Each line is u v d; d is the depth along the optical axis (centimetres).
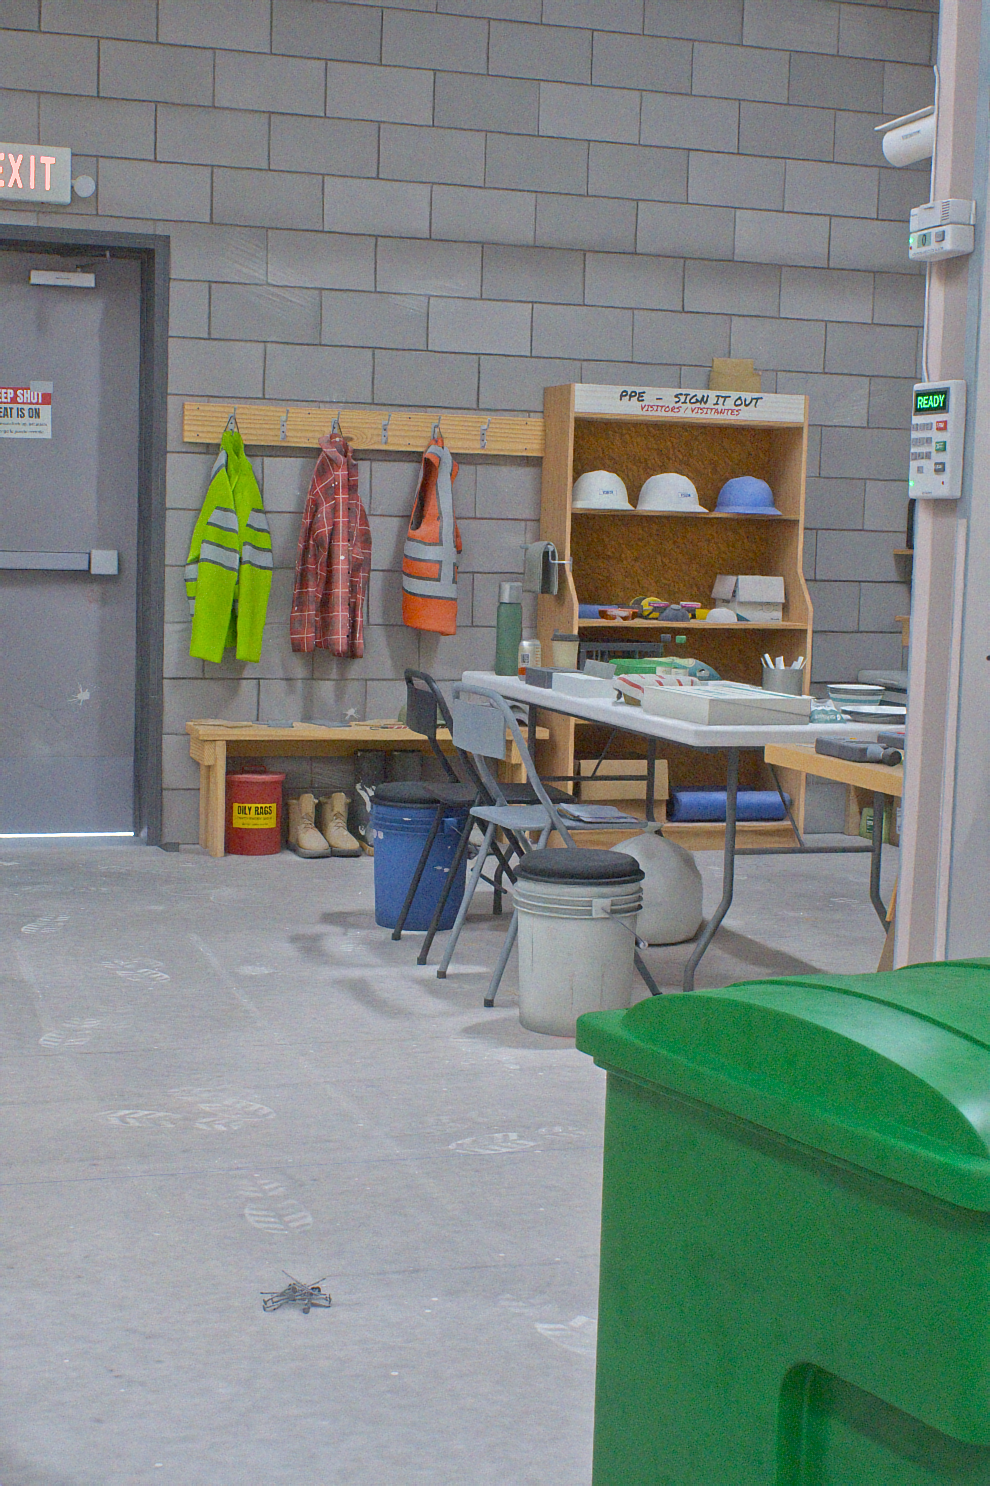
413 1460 276.4
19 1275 339.2
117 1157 403.3
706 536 842.7
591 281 818.4
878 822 538.0
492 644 821.1
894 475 865.9
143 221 764.9
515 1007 539.7
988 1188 144.8
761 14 828.2
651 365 829.4
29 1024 506.3
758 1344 168.2
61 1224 364.3
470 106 797.0
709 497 841.4
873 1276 156.2
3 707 788.6
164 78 761.9
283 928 635.3
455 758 821.4
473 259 803.4
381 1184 391.7
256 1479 269.5
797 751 393.7
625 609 798.4
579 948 506.1
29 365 778.9
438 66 791.7
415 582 792.6
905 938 330.5
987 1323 147.6
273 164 776.9
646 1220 181.0
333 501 783.5
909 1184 150.3
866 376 858.7
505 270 807.5
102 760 801.6
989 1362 147.8
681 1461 177.5
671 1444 178.7
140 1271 342.7
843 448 857.7
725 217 832.2
